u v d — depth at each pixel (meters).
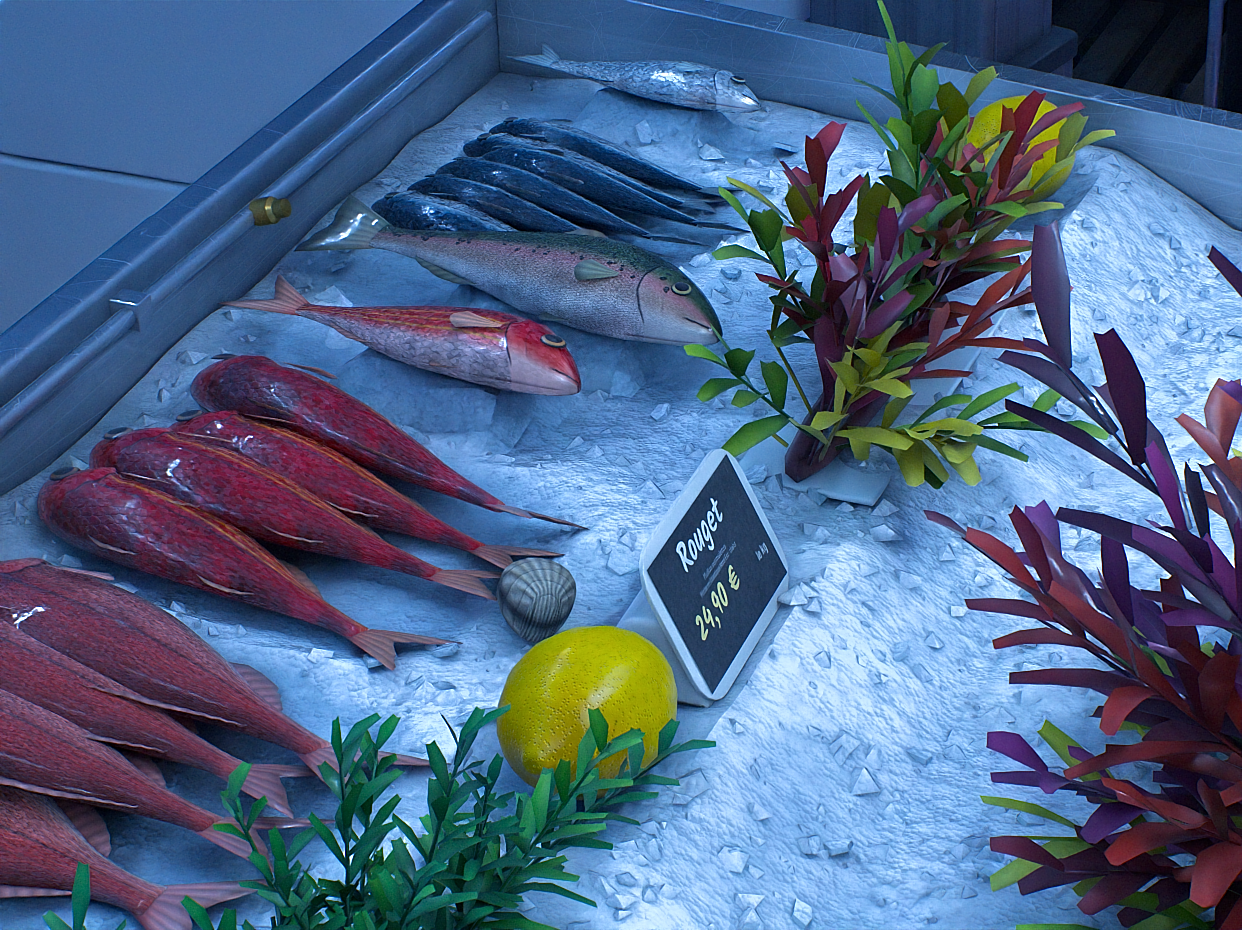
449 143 1.635
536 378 1.351
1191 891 0.995
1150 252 1.548
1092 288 1.497
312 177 1.554
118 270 1.407
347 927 0.937
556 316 1.417
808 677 1.219
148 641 1.197
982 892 1.147
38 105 3.219
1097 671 1.118
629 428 1.384
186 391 1.422
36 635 1.193
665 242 1.542
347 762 1.017
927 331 1.396
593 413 1.396
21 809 1.126
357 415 1.339
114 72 3.159
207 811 1.131
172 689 1.179
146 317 1.401
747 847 1.147
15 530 1.315
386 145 1.621
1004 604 1.105
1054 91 1.601
